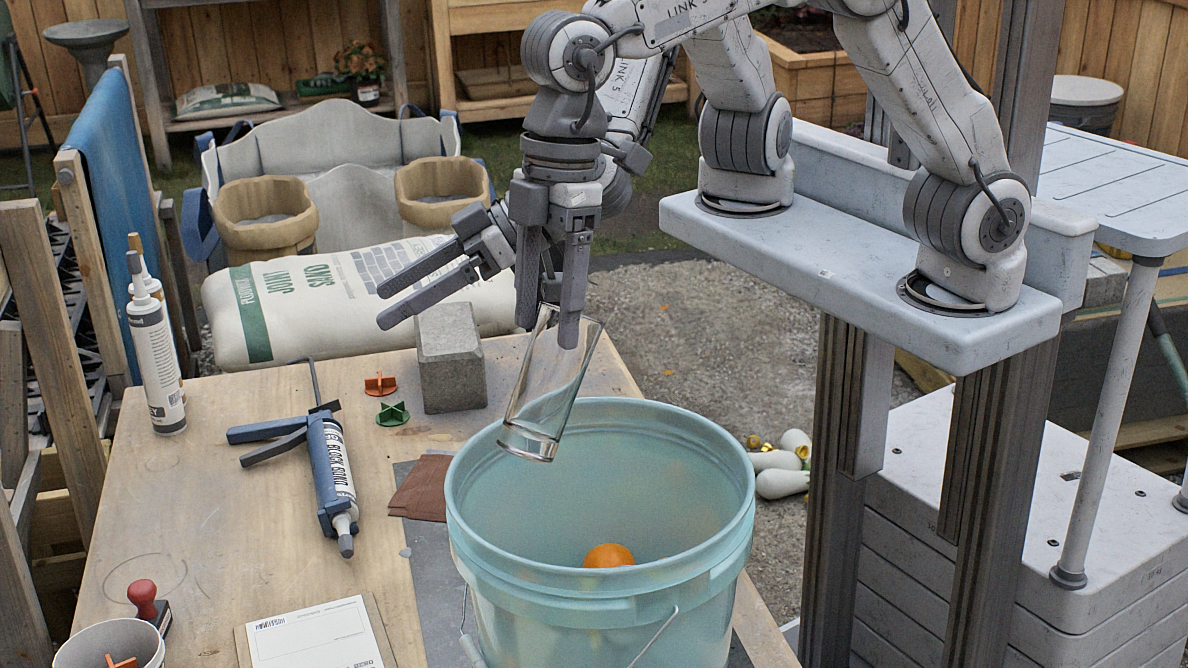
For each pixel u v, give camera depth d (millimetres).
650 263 4249
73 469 1944
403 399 1870
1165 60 3751
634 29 962
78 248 2281
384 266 2299
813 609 1969
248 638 1365
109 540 1555
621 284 4092
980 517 1580
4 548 1405
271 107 5394
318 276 2256
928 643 1911
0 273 1743
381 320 1129
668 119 5858
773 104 1494
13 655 1473
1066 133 1784
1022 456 1536
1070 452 1936
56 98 5619
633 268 4213
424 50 5881
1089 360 2818
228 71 5760
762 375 3476
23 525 1820
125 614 1418
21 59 5111
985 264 1242
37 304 1809
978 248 1220
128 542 1550
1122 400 1513
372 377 1940
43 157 5654
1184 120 3703
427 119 3557
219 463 1717
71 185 2225
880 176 1487
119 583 1473
